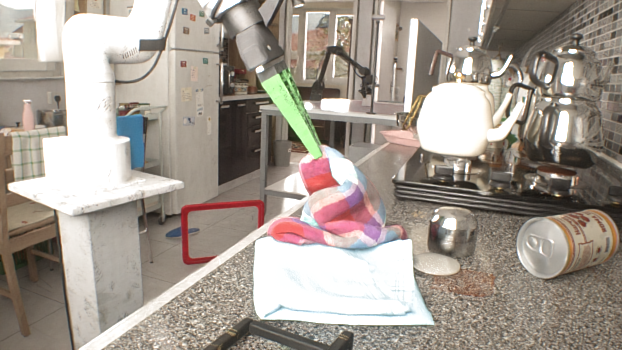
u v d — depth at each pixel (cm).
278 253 49.4
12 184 71.0
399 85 686.7
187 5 307.8
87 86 67.2
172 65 305.6
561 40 188.4
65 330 183.4
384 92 546.5
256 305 39.9
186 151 332.1
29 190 68.1
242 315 40.5
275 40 57.1
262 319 40.0
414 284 45.9
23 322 173.7
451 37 462.8
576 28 159.9
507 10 200.5
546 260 49.9
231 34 53.4
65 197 65.5
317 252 51.5
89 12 301.7
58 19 282.1
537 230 51.0
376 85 370.4
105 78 68.7
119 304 77.0
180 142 323.5
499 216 74.1
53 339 176.0
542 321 40.8
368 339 37.6
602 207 68.0
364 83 376.2
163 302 41.9
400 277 47.2
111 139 71.6
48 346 170.9
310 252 51.5
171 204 332.4
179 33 304.3
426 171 88.5
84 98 67.5
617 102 106.4
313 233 51.8
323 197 53.7
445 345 36.9
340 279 45.7
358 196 54.4
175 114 313.7
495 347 36.6
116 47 69.6
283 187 351.7
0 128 224.2
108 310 75.1
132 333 36.4
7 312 192.0
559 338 37.8
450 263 52.0
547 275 49.8
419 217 71.9
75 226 71.8
